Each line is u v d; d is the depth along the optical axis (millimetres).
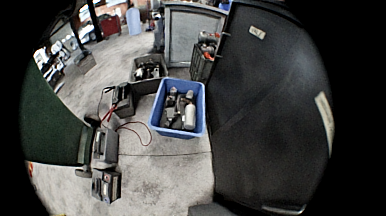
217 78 589
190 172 665
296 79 91
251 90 305
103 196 382
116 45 1821
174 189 599
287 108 138
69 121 442
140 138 762
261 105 245
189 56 1075
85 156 532
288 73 112
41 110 155
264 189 175
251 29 190
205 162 704
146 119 852
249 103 309
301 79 74
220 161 545
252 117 295
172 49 974
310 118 61
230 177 410
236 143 398
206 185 616
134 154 704
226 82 489
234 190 348
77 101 923
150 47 1587
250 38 220
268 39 141
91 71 1258
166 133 668
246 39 244
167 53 988
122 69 1212
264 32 141
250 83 304
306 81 59
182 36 820
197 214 367
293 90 109
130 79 773
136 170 647
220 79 552
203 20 626
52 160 207
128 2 2264
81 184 481
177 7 484
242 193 283
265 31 134
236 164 379
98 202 444
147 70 936
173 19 627
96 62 1420
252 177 255
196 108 796
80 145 547
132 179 609
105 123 807
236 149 394
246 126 332
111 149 592
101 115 845
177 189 600
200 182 628
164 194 576
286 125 143
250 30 197
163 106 838
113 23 1820
